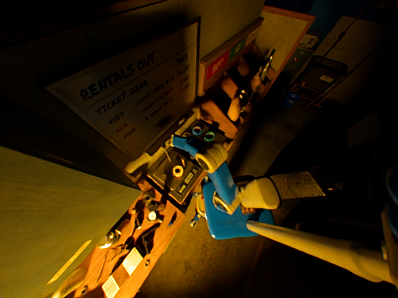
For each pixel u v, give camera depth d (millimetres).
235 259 1438
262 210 680
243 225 640
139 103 567
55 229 235
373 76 2200
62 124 380
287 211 1708
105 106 447
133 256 716
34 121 256
